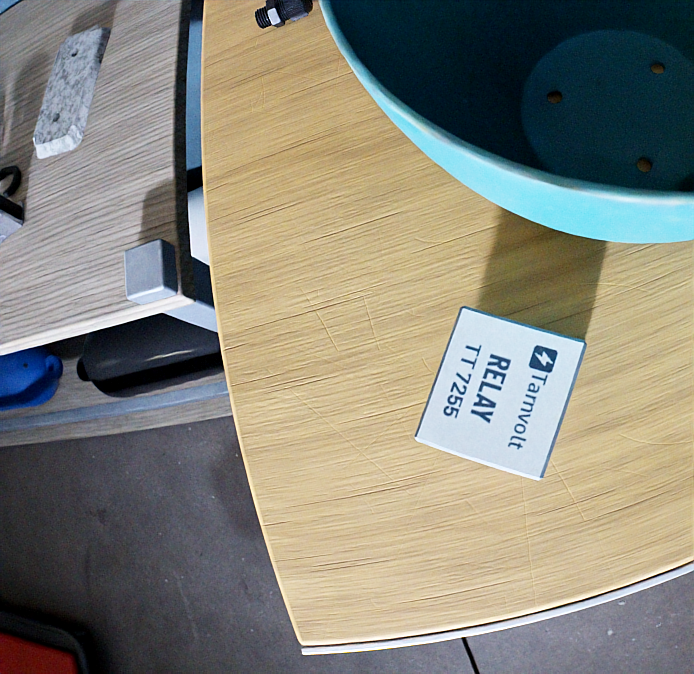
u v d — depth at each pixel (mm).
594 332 210
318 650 160
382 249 233
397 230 236
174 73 447
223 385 762
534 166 229
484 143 214
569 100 248
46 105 442
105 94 450
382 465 194
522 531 179
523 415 154
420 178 245
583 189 104
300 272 232
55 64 465
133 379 835
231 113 272
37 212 402
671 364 201
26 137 444
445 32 221
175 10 483
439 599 168
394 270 229
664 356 203
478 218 235
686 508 175
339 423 203
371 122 260
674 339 205
